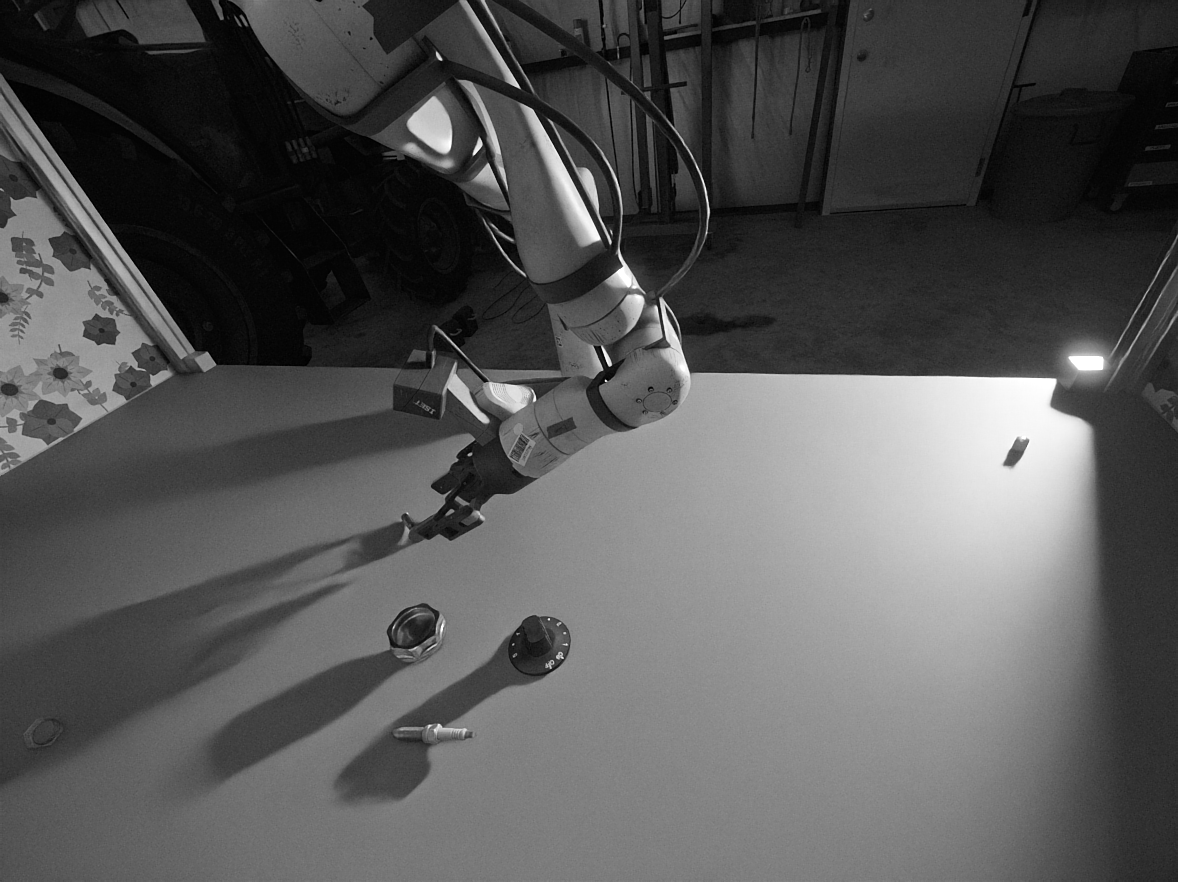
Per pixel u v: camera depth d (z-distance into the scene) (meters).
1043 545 0.504
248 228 2.012
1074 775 0.356
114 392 1.044
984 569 0.492
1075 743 0.371
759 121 3.808
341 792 0.411
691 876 0.341
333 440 0.838
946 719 0.394
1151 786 0.346
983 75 3.187
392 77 0.270
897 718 0.400
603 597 0.525
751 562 0.535
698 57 3.679
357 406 0.918
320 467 0.781
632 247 3.916
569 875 0.350
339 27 0.247
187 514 0.732
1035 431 0.633
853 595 0.489
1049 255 2.804
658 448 0.707
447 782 0.406
